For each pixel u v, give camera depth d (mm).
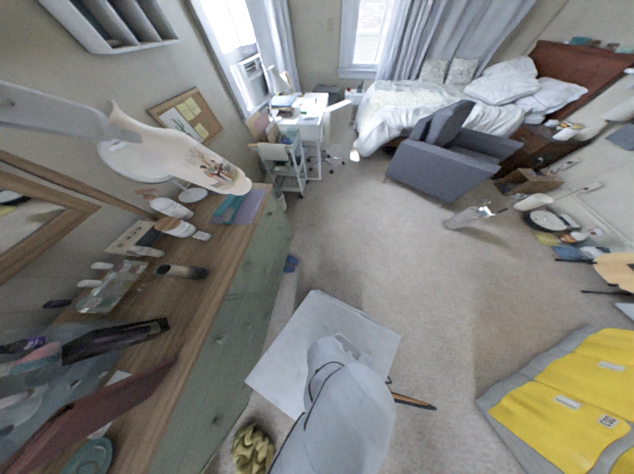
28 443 213
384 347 531
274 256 991
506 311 1149
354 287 1243
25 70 395
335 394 235
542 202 1542
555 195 1710
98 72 512
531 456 663
